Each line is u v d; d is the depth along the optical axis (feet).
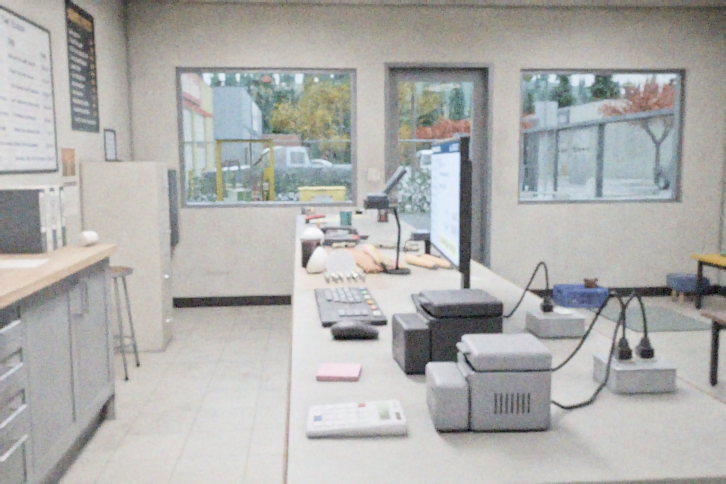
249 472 9.836
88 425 11.091
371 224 14.494
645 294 22.242
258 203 21.059
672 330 17.795
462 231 5.352
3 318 7.564
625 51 21.331
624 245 22.014
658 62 21.459
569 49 21.174
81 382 10.084
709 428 3.399
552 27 21.055
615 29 21.230
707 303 21.188
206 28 20.180
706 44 21.528
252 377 14.158
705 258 19.582
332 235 11.029
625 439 3.266
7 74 11.827
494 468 2.962
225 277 21.022
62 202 11.180
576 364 4.461
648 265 22.157
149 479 9.655
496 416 3.326
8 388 7.616
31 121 12.828
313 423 3.355
